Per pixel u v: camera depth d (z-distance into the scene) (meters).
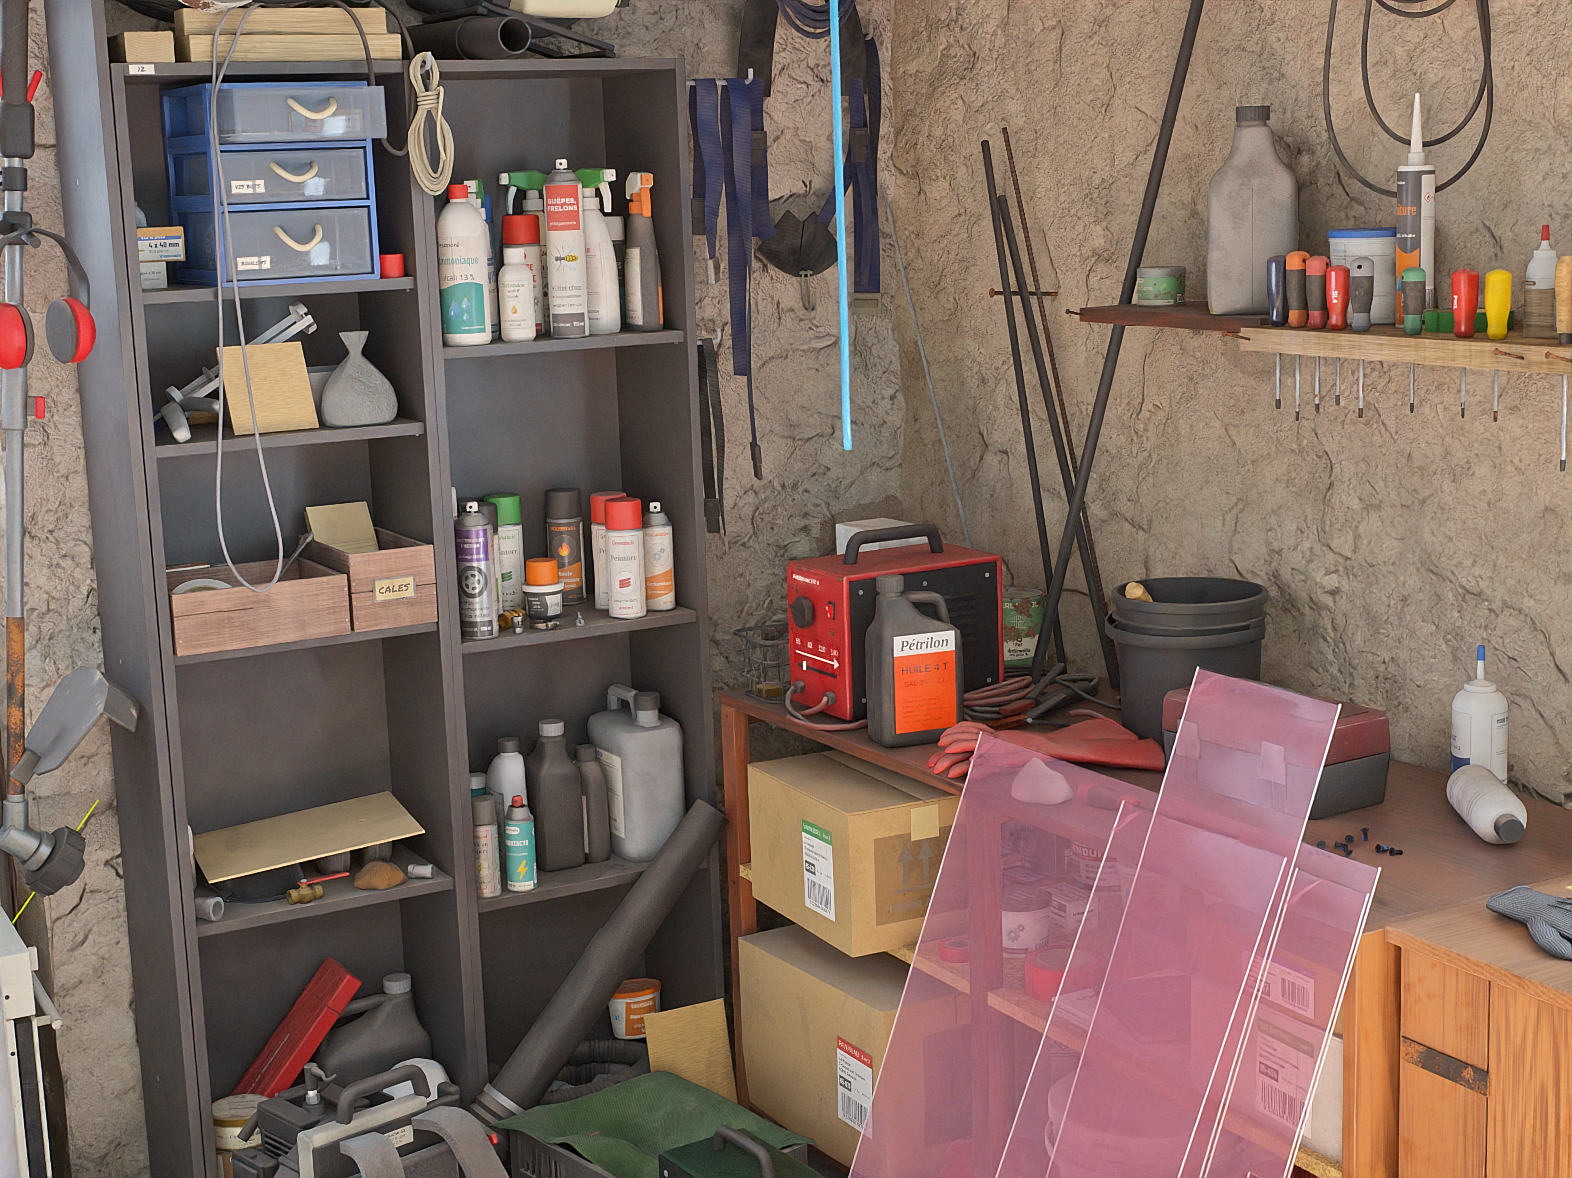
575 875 3.969
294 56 3.489
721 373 4.309
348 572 3.643
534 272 3.865
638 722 4.015
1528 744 3.190
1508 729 3.223
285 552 3.878
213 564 3.799
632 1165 3.677
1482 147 3.095
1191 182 3.682
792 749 4.497
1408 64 3.236
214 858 3.739
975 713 3.678
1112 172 3.844
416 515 3.754
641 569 3.911
